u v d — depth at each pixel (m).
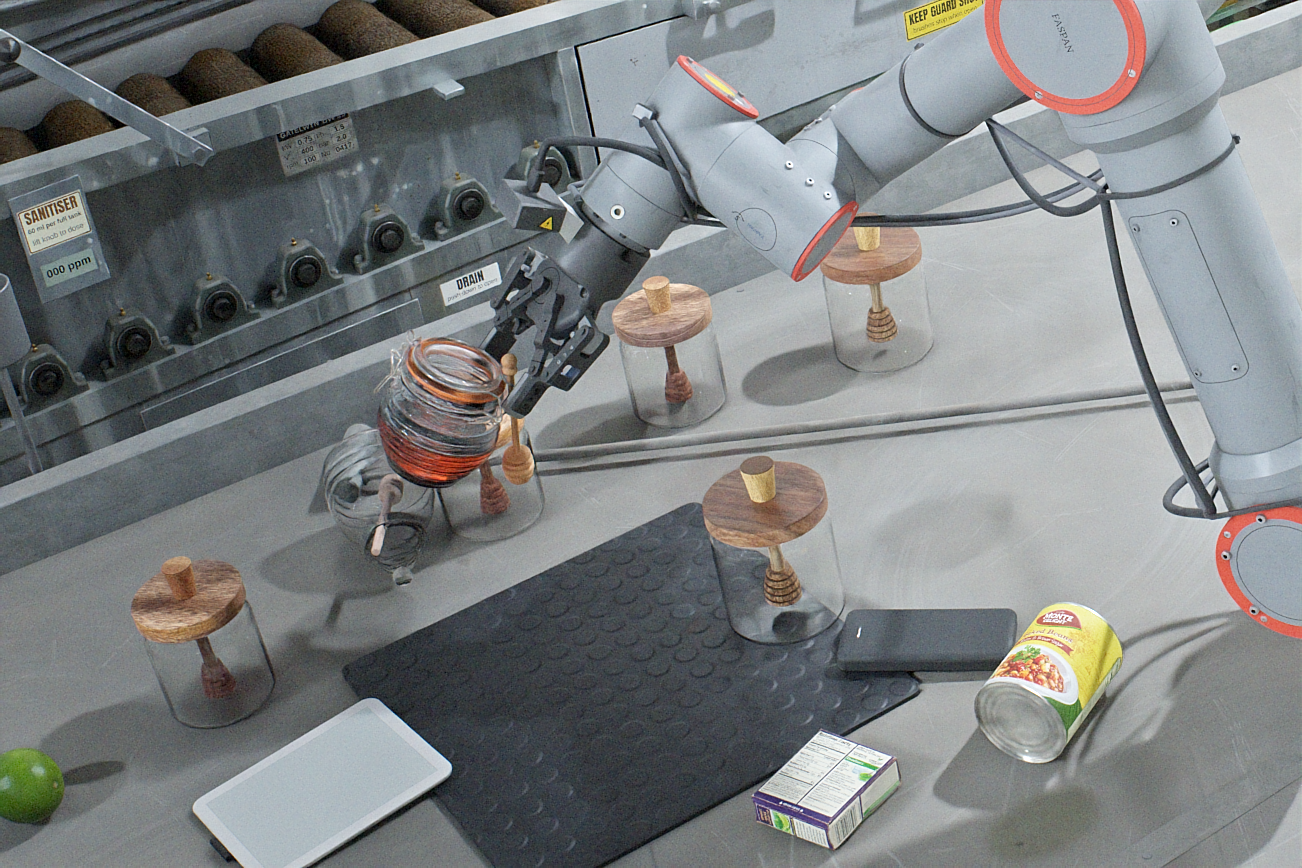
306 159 2.866
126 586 1.879
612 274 1.725
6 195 2.546
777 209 1.702
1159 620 1.768
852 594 1.824
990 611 1.767
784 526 1.707
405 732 1.668
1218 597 1.790
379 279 2.933
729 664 1.741
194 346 2.783
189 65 3.439
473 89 3.005
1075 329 2.190
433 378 1.686
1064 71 1.448
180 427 1.988
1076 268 2.301
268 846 1.559
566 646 1.771
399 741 1.659
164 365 2.754
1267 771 1.598
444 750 1.658
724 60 3.198
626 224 1.713
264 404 2.020
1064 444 2.007
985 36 1.671
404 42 3.405
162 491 1.979
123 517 1.962
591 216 1.722
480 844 1.561
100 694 1.739
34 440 2.658
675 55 3.140
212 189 2.787
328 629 1.812
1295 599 1.573
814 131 1.772
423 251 2.973
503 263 3.062
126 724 1.703
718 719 1.680
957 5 3.451
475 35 2.953
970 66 1.685
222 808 1.598
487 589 1.855
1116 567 1.836
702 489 1.977
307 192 2.882
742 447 2.035
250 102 2.756
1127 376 2.105
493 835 1.569
